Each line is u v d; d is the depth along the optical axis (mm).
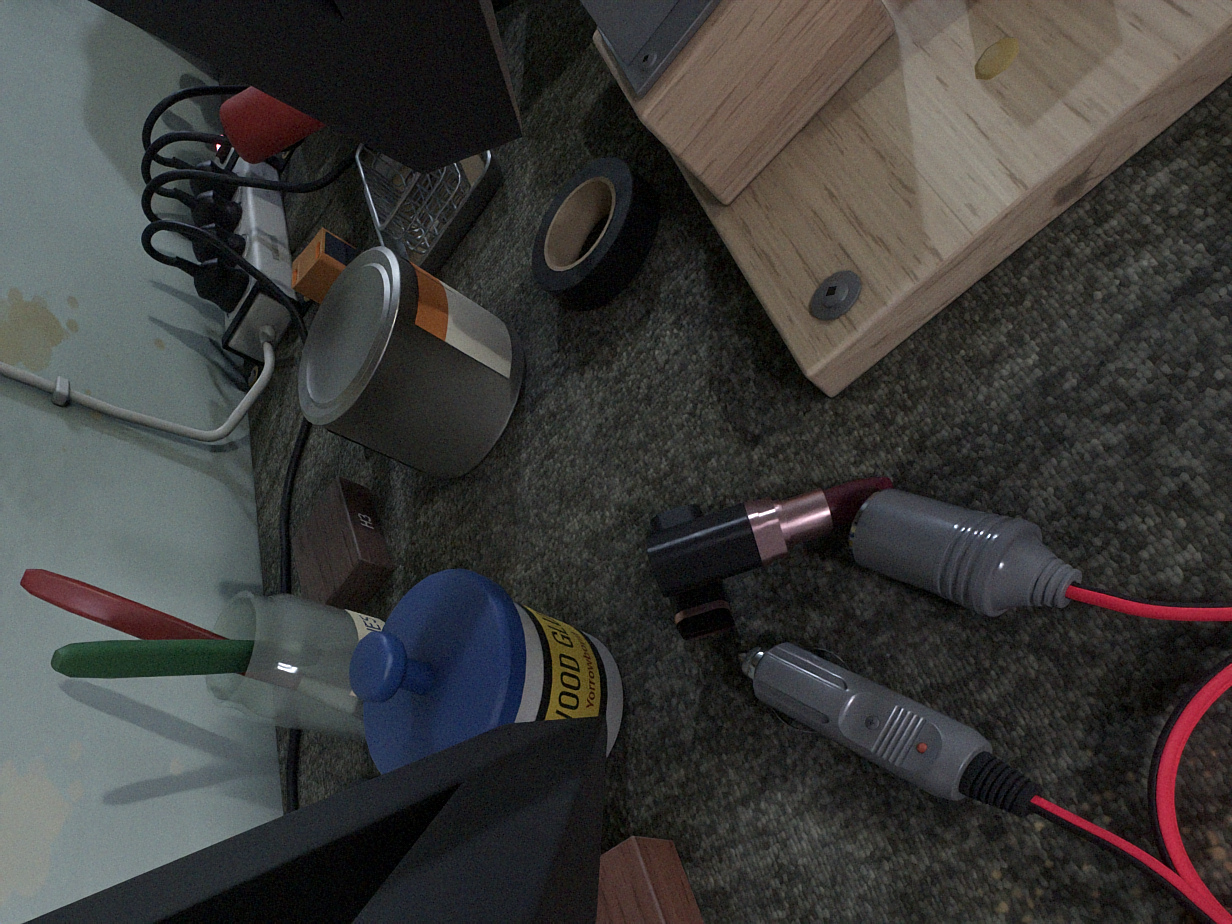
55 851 396
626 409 340
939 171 237
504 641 263
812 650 247
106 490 528
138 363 609
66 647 283
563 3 435
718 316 313
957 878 215
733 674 278
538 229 411
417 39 61
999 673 217
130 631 356
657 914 255
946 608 230
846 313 251
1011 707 213
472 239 456
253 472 623
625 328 350
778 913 250
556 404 374
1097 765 197
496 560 384
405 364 356
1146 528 199
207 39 59
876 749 220
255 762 497
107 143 728
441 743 274
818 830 245
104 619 352
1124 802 192
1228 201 199
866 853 234
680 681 294
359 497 471
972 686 221
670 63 256
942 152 238
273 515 580
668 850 277
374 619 394
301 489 555
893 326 248
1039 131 218
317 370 396
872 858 232
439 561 418
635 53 264
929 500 220
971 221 227
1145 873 175
